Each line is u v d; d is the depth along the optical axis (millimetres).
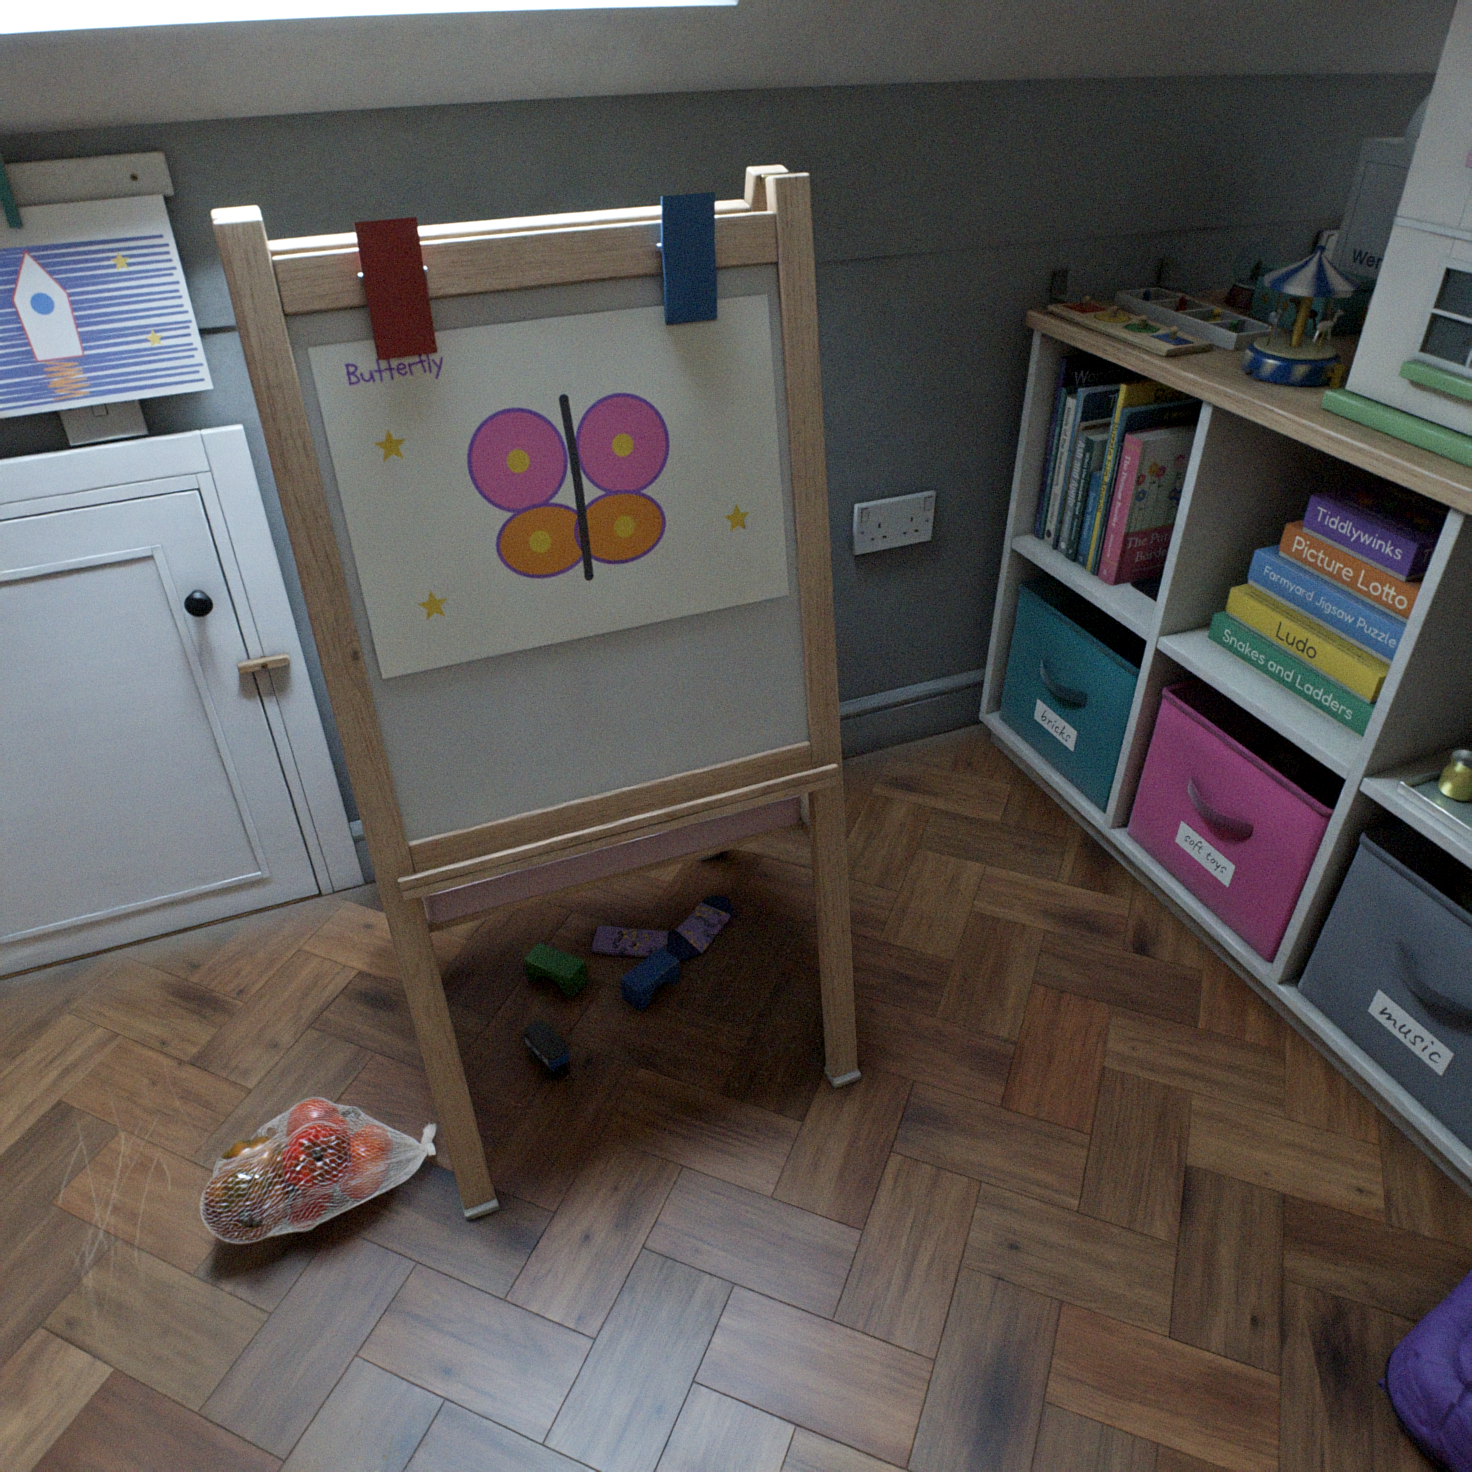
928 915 1681
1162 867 1664
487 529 1008
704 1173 1322
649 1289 1204
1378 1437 1064
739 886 1738
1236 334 1420
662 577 1090
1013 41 1373
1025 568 1852
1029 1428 1080
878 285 1557
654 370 1015
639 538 1067
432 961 1140
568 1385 1120
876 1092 1416
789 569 1143
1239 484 1434
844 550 1784
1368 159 1508
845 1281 1210
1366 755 1250
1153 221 1670
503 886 1171
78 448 1261
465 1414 1096
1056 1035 1489
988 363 1698
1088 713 1746
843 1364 1135
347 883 1732
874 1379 1122
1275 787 1415
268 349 885
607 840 1133
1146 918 1670
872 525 1762
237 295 863
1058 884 1735
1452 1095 1259
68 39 982
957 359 1673
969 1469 1050
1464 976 1212
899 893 1721
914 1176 1316
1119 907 1691
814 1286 1205
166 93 1089
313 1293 1199
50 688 1388
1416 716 1239
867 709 1975
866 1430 1081
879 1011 1527
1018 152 1524
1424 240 1097
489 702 1070
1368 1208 1269
